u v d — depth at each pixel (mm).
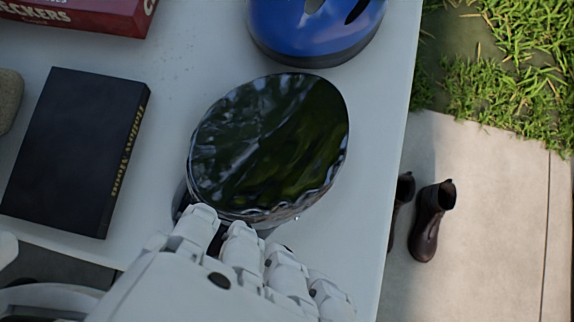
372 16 479
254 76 520
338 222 476
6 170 462
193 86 510
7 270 1103
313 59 483
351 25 460
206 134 403
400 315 1157
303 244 465
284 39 446
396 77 535
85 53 512
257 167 399
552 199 1294
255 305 79
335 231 472
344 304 130
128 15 470
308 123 439
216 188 372
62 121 456
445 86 1377
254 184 389
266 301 86
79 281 1114
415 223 1219
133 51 517
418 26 565
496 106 1368
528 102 1379
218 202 365
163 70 513
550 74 1405
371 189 490
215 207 362
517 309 1184
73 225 425
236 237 137
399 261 1200
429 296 1178
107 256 445
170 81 509
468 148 1319
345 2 433
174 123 494
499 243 1238
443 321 1160
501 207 1271
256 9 446
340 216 478
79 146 449
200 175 375
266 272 143
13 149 470
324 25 439
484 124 1350
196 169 377
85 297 811
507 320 1173
